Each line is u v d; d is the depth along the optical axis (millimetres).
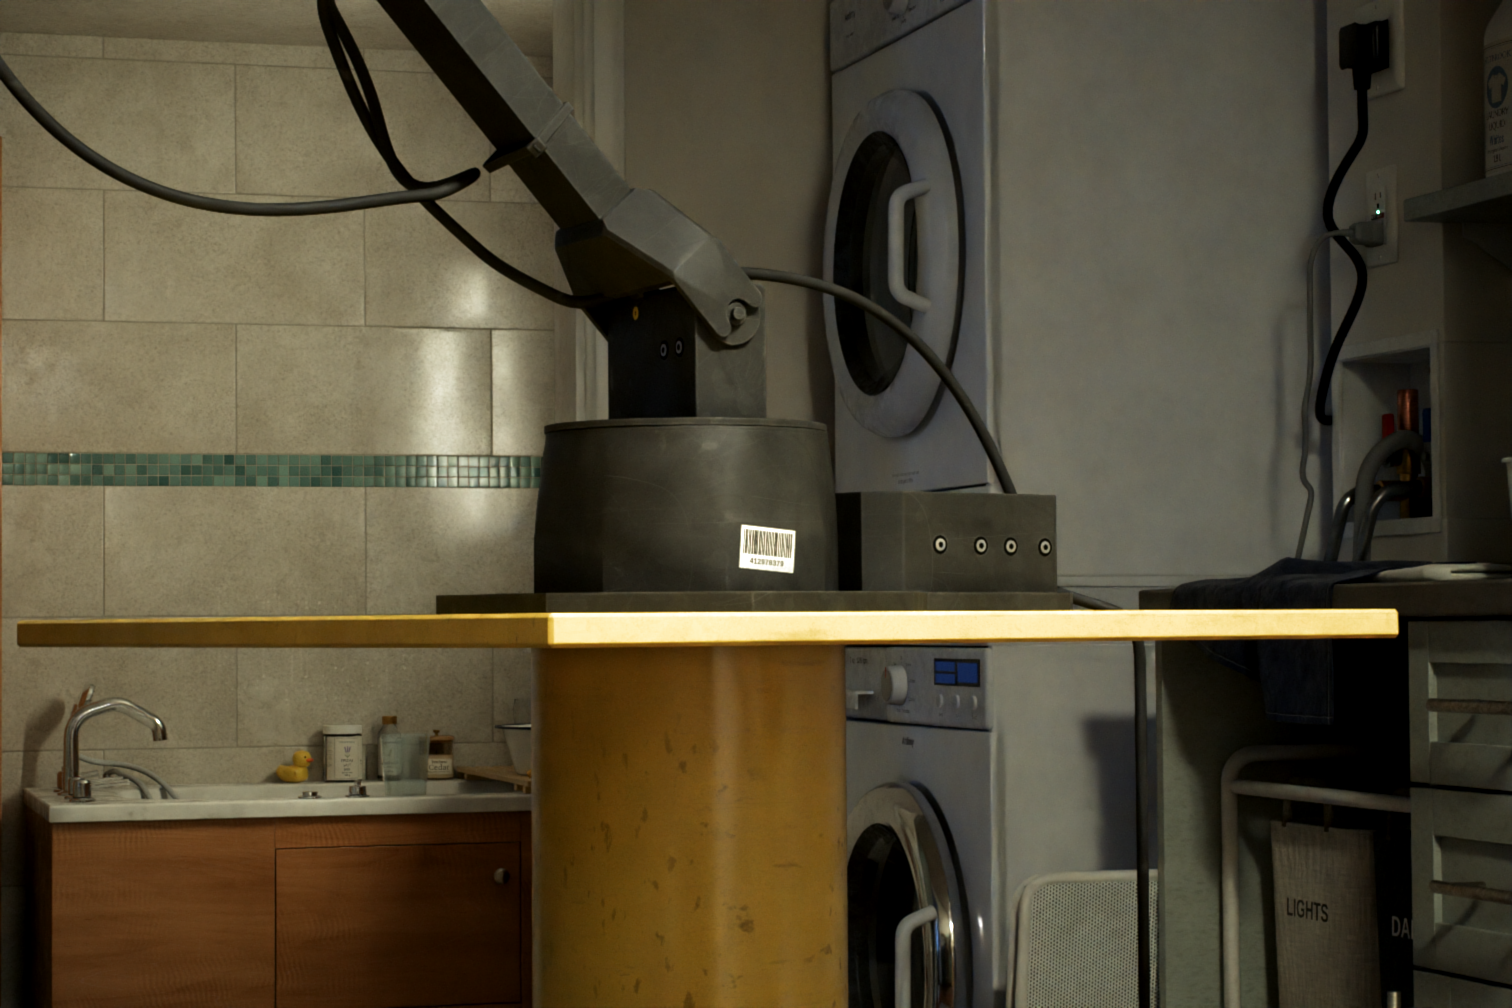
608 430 1350
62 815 6541
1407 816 3545
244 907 6657
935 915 3942
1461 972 2886
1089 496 3925
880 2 4264
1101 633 1255
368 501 7552
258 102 7513
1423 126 3702
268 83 7521
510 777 7008
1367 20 3823
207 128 7476
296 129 7536
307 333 7526
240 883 6657
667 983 1326
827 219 4338
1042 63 3928
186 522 7429
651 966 1328
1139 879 1519
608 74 4427
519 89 1350
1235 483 3982
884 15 4249
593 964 1339
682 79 4471
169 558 7415
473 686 7608
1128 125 3958
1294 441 4007
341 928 6711
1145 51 3968
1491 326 3674
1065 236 3929
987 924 3883
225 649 7444
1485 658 2846
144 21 7236
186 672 7417
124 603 7382
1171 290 3967
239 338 7480
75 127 7390
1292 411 4008
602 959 1336
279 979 6671
